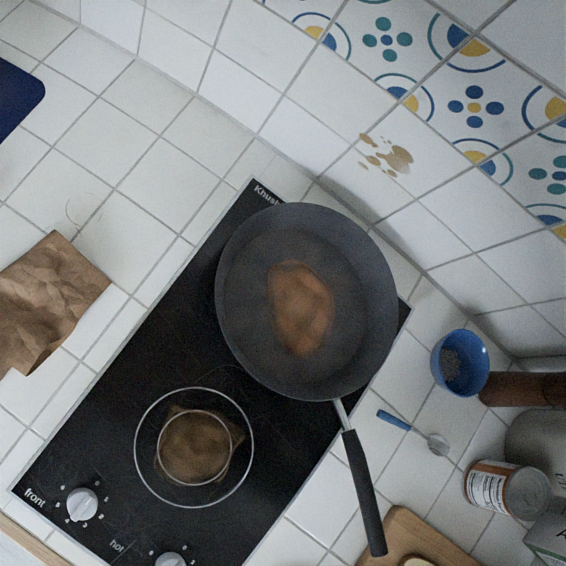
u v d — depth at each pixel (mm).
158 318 575
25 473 561
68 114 608
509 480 476
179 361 570
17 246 592
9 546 1429
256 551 548
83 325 582
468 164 392
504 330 540
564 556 484
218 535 550
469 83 327
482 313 553
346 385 531
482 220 433
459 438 559
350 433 505
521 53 285
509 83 305
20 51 620
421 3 302
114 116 607
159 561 537
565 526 506
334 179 566
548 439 490
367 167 503
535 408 556
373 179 513
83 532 553
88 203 596
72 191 597
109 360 573
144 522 553
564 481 469
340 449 562
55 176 600
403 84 374
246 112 573
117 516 554
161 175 598
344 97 440
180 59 563
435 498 552
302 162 583
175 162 600
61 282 558
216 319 574
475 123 351
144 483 557
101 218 594
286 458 557
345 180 552
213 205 593
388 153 461
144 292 584
